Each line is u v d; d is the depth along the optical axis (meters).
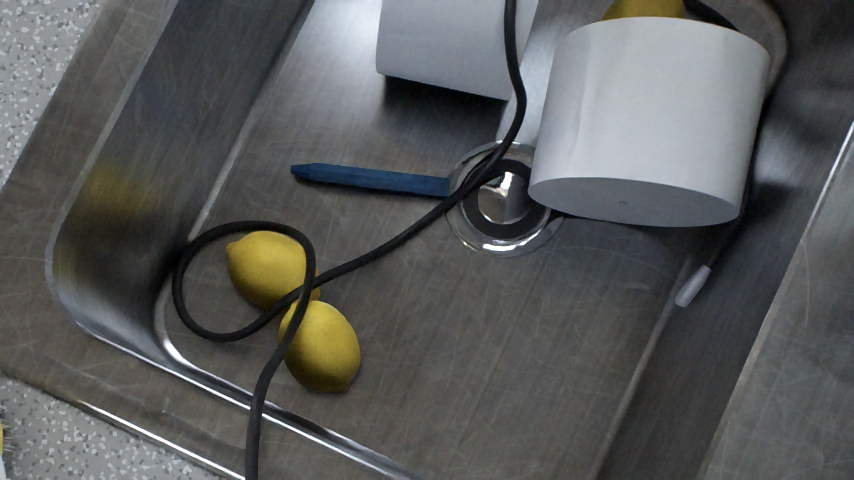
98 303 0.575
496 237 0.675
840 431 0.475
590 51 0.564
